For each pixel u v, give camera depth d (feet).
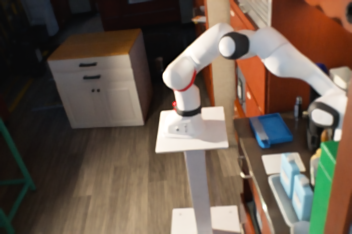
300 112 5.020
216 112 5.822
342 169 1.738
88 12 22.598
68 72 10.054
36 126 11.661
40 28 18.649
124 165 9.346
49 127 11.500
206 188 6.081
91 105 10.635
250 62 5.947
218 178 8.471
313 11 4.573
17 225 8.013
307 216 3.533
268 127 5.059
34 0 18.670
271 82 5.137
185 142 5.232
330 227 2.005
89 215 7.990
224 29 4.208
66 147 10.403
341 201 1.803
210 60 4.530
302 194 3.395
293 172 3.677
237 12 6.489
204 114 5.817
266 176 4.293
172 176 8.740
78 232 7.611
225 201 7.823
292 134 4.927
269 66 3.820
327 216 2.028
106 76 9.999
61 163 9.774
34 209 8.379
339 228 1.877
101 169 9.328
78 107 10.726
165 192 8.300
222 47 3.964
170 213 7.733
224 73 8.185
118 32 11.086
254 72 5.741
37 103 13.077
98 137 10.635
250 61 5.936
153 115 11.303
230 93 8.503
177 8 18.029
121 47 9.894
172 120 5.320
